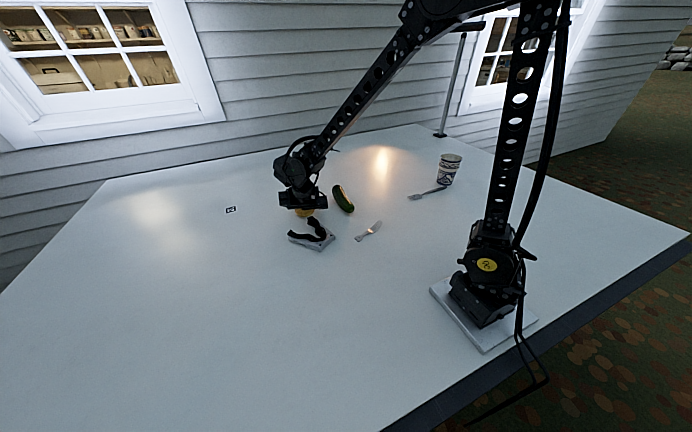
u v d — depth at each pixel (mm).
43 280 600
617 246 614
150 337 468
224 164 1158
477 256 381
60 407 380
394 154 1173
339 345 441
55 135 1019
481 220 398
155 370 419
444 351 425
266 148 1439
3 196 1073
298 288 548
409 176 977
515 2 214
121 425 359
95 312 519
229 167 1126
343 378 397
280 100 1322
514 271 397
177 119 1163
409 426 347
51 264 645
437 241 657
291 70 1253
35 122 986
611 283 526
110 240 718
